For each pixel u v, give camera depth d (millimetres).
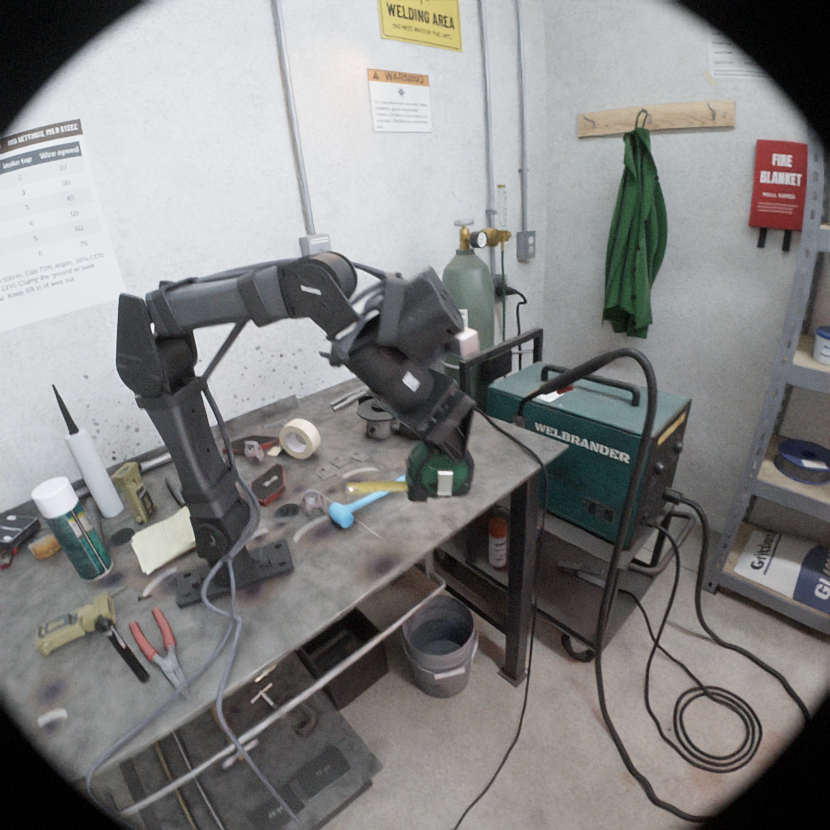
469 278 1315
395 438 1058
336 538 762
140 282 972
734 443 1662
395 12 1150
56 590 687
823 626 1241
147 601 661
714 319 1557
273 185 1108
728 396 1619
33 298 832
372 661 1351
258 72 983
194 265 1043
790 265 1295
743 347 1513
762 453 1256
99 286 914
